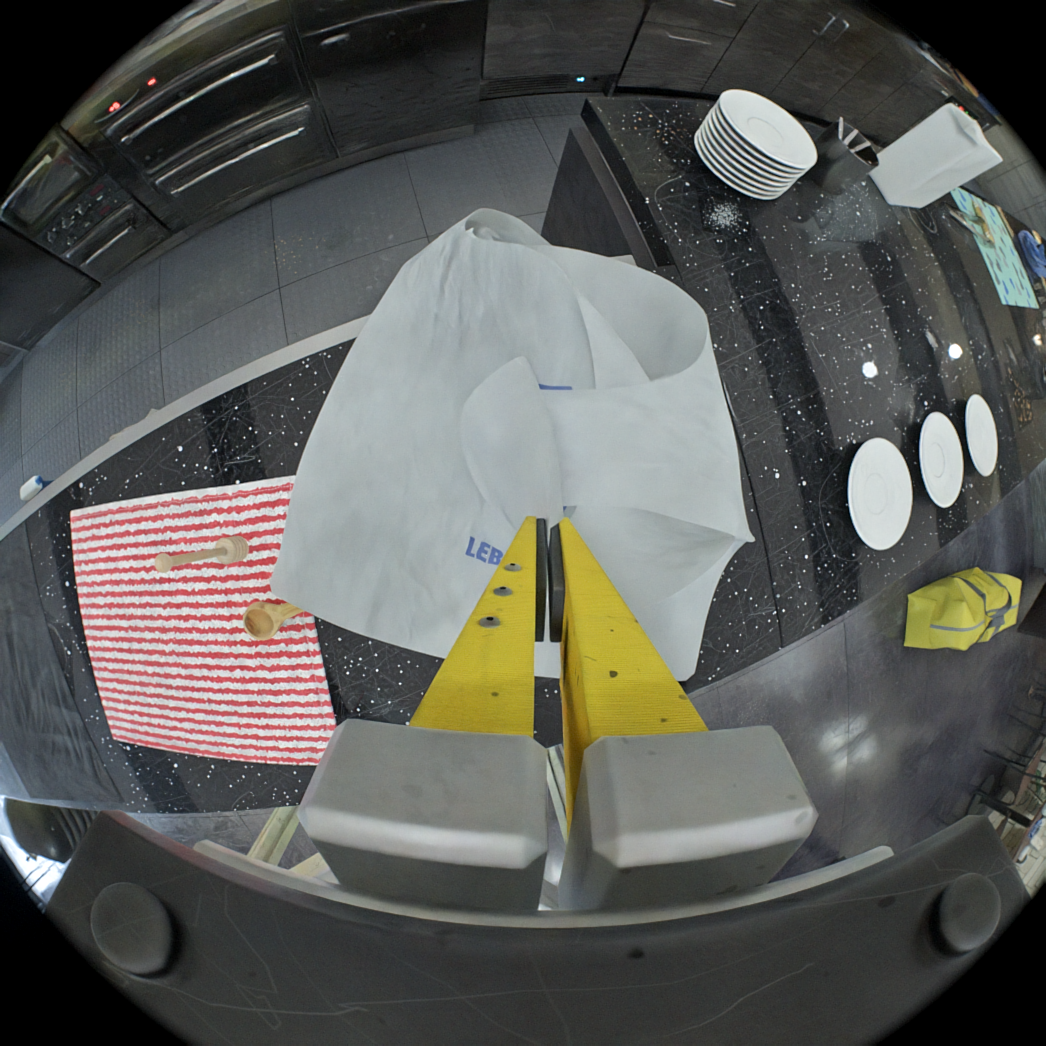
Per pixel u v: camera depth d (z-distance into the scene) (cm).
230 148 75.8
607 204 38.8
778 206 36.9
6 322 65.2
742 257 36.5
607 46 91.7
